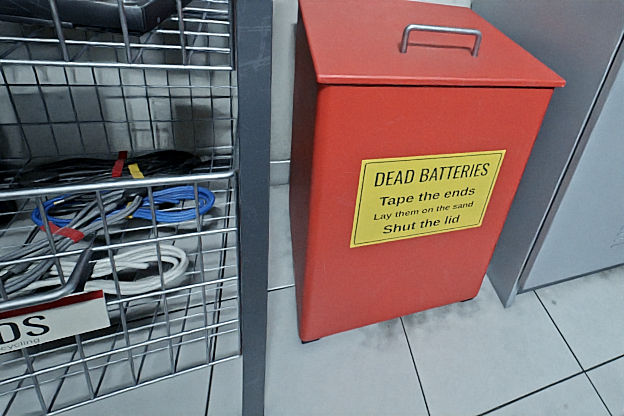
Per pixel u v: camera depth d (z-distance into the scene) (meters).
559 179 0.656
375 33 0.570
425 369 0.665
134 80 0.738
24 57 0.663
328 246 0.555
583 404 0.675
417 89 0.485
